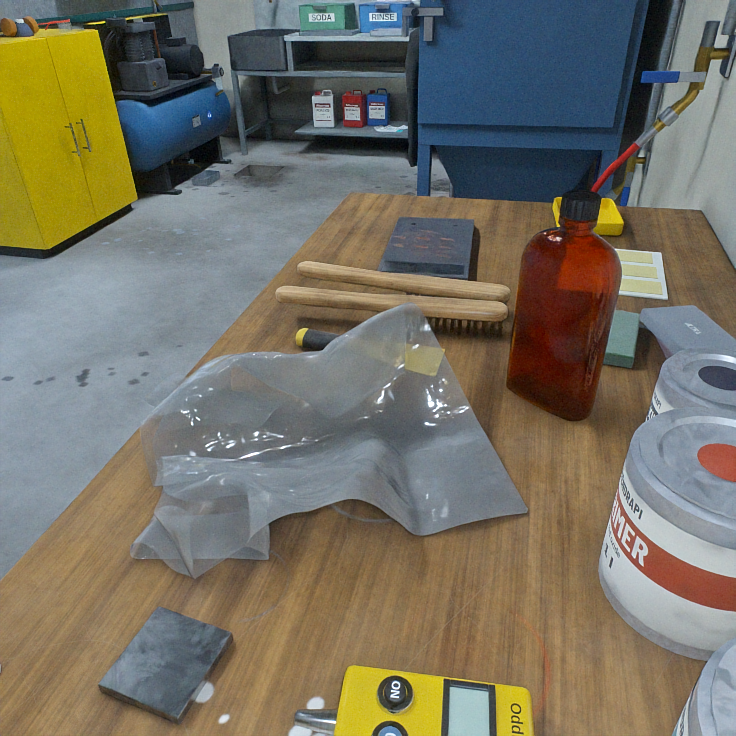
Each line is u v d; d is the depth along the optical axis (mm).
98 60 3480
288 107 5373
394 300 752
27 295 2958
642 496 380
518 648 410
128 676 393
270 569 468
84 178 3472
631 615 418
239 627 428
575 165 1945
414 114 2126
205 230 3643
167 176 4202
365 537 492
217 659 404
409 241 979
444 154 2016
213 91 4588
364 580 458
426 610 435
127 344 2549
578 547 479
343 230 1066
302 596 447
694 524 353
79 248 3447
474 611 434
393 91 5090
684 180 1267
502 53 1760
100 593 455
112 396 2239
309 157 4980
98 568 474
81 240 3549
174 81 4326
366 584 455
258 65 4663
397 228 1028
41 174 3170
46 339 2600
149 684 388
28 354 2501
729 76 1056
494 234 1032
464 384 667
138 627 430
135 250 3406
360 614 434
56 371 2389
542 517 505
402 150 5093
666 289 838
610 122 1785
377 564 470
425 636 419
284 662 406
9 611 445
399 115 5178
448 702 353
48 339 2599
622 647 409
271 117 5457
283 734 368
